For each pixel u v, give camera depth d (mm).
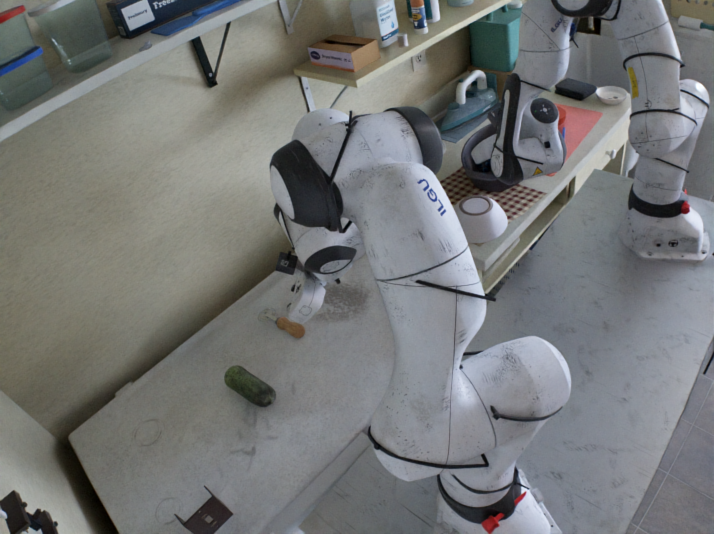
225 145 1253
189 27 842
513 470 661
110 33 949
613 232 1213
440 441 524
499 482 631
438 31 1309
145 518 919
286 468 953
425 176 507
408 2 1370
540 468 829
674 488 1487
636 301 1044
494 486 632
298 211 556
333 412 1029
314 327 1216
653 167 1017
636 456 802
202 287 1369
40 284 1037
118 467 1018
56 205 1004
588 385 926
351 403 1037
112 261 1147
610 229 1223
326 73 1227
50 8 693
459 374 563
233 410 1079
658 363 923
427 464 525
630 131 939
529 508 705
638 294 1057
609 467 801
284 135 1374
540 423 564
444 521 770
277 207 980
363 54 1191
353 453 969
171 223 1226
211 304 1413
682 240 1081
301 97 1364
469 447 534
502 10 1669
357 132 562
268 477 945
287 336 1211
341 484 883
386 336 1151
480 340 1059
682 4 2014
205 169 1239
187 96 1129
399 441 529
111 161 1058
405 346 538
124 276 1185
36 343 1075
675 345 943
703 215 1189
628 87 2227
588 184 1371
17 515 625
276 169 558
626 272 1110
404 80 1631
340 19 1351
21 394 1086
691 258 1086
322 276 1067
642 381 904
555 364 559
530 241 1442
